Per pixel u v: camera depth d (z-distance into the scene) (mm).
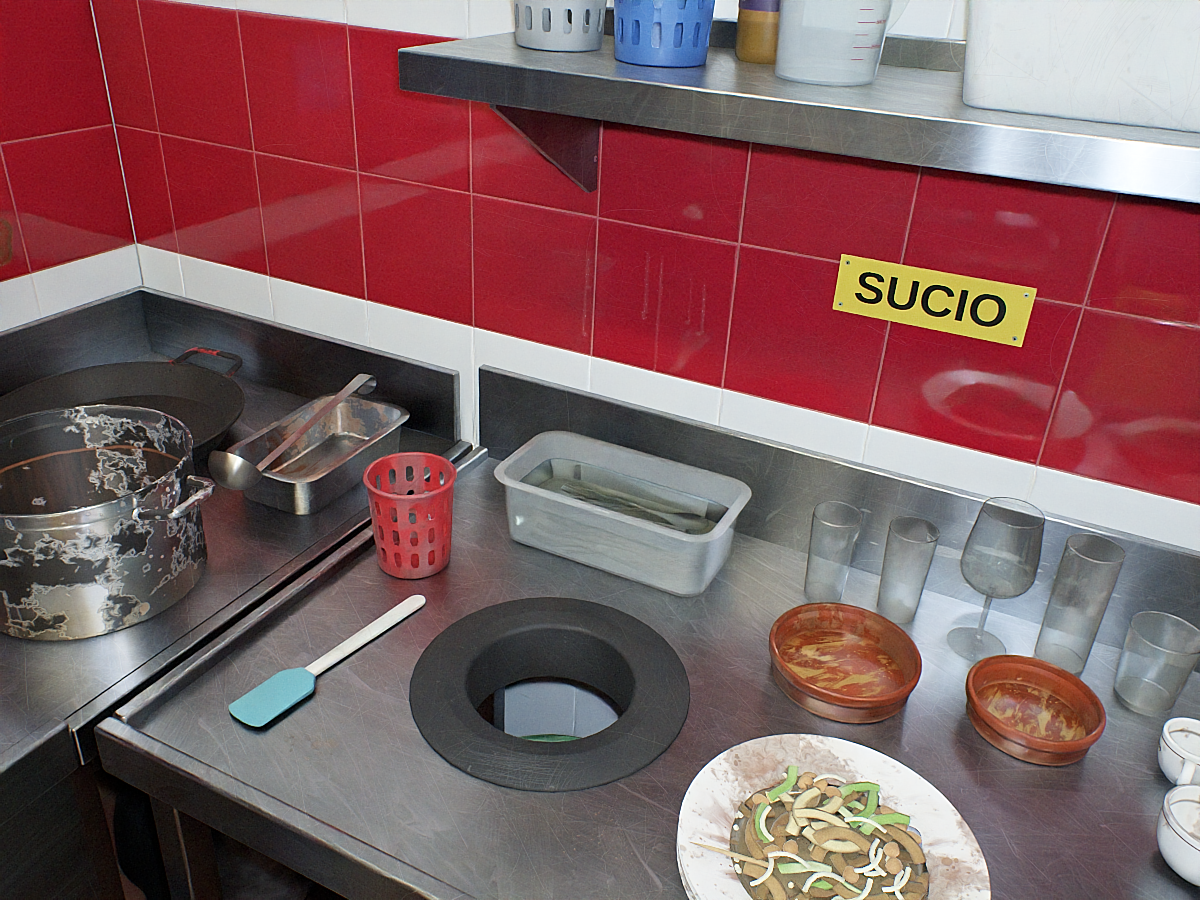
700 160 1247
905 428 1267
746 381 1342
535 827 957
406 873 886
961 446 1244
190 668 1104
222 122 1578
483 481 1516
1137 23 780
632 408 1421
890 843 887
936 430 1250
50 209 1626
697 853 891
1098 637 1243
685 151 1251
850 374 1271
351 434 1602
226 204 1646
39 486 1294
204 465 1500
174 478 1159
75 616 1130
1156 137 780
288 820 931
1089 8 789
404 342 1591
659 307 1357
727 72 993
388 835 942
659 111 928
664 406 1417
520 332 1480
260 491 1398
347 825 950
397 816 961
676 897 898
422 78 1029
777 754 1001
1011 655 1154
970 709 1104
